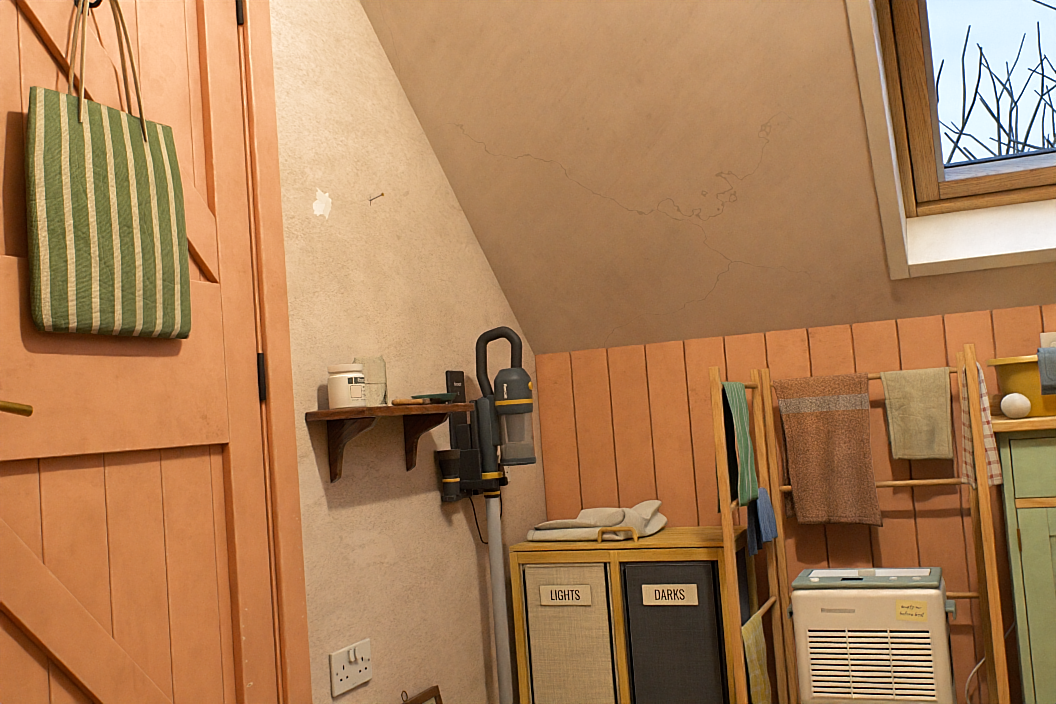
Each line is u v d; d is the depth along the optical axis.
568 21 2.515
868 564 3.004
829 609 2.513
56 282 1.600
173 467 1.879
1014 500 2.457
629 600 2.807
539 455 3.381
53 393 1.624
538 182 2.891
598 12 2.482
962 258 2.779
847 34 2.397
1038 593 2.432
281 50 2.264
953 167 2.895
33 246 1.577
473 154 2.866
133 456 1.793
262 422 2.091
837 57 2.443
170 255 1.828
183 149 1.981
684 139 2.693
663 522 3.047
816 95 2.526
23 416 1.569
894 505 2.981
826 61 2.456
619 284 3.109
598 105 2.671
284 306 2.160
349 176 2.472
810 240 2.848
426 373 2.732
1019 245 2.740
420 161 2.809
